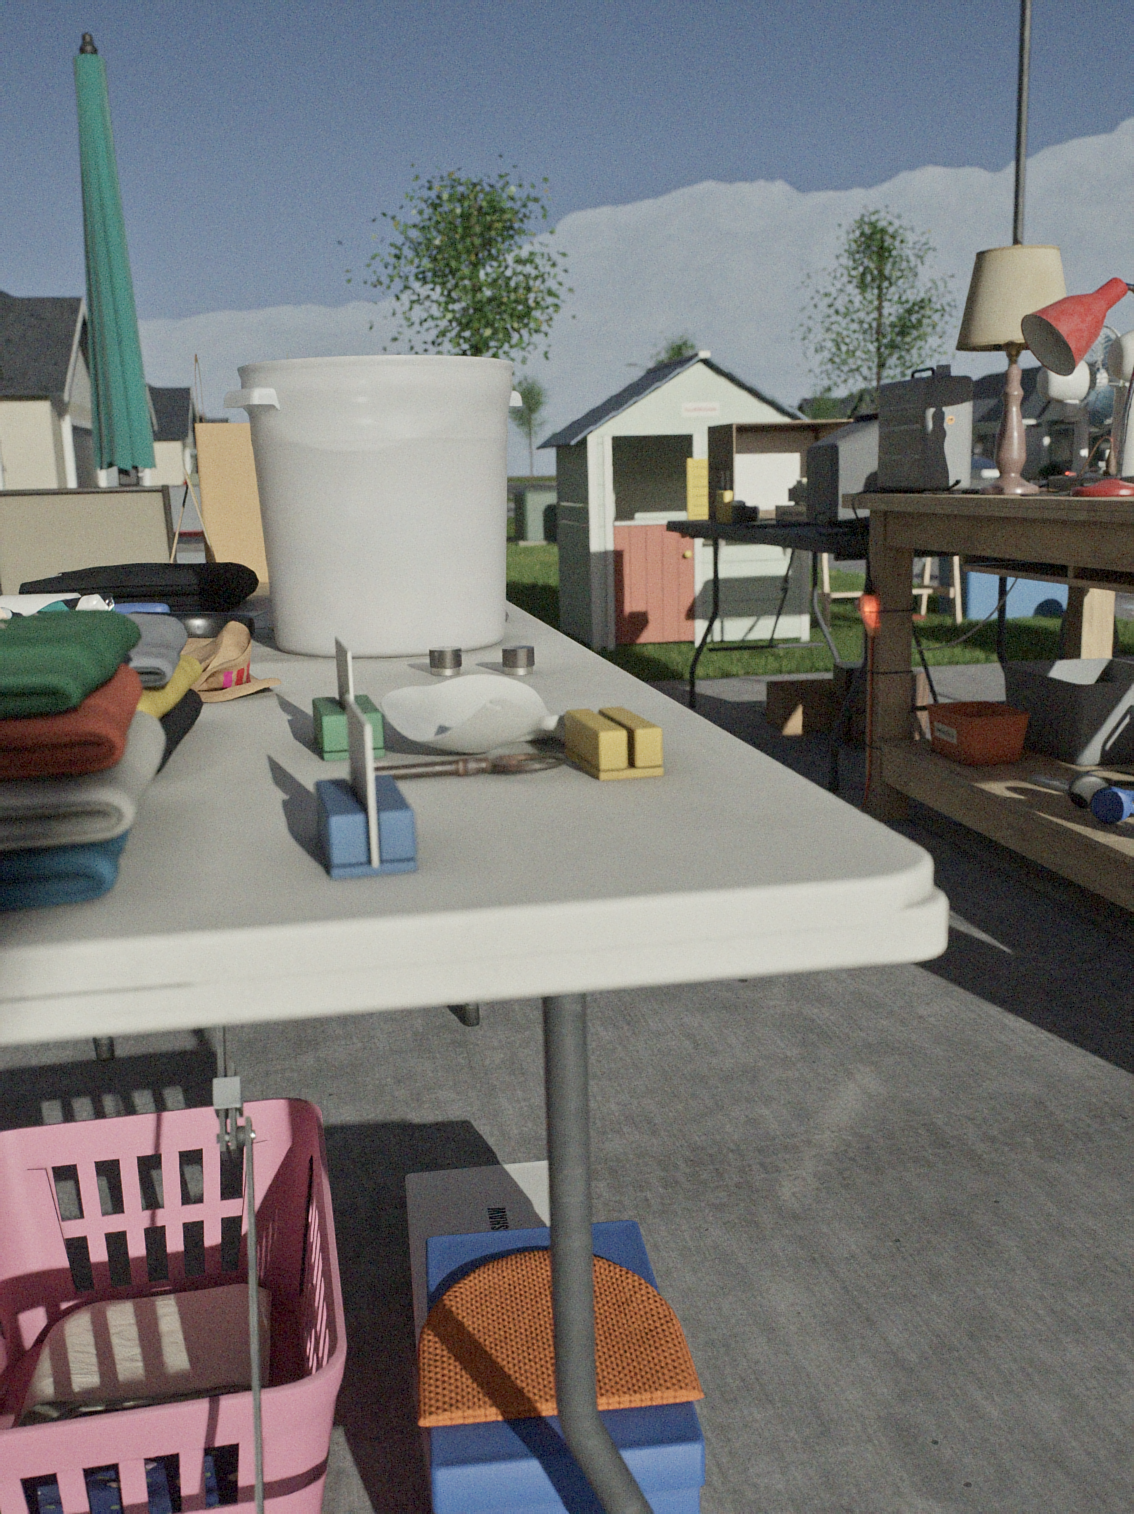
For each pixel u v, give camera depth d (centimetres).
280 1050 235.5
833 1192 184.5
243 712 119.2
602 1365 109.9
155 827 80.0
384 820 68.5
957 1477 132.1
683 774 90.2
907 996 251.9
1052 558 280.0
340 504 147.9
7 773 62.7
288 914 63.2
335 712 98.1
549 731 98.3
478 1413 104.8
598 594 741.8
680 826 77.0
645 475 832.8
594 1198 184.7
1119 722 332.8
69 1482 108.1
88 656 66.1
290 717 116.0
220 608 207.3
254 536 270.9
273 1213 161.0
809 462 413.0
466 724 91.0
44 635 71.4
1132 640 734.9
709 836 74.7
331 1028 244.3
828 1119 205.2
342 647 99.4
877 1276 165.2
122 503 438.4
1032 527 287.0
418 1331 137.2
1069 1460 133.9
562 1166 79.3
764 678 638.0
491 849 73.3
